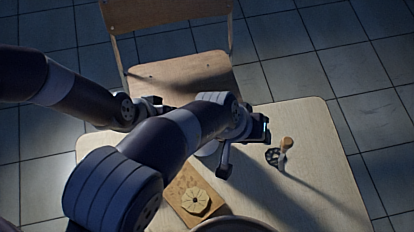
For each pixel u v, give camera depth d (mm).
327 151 1146
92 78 2164
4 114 2062
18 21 2349
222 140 819
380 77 2165
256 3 2412
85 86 660
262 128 783
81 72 2182
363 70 2186
